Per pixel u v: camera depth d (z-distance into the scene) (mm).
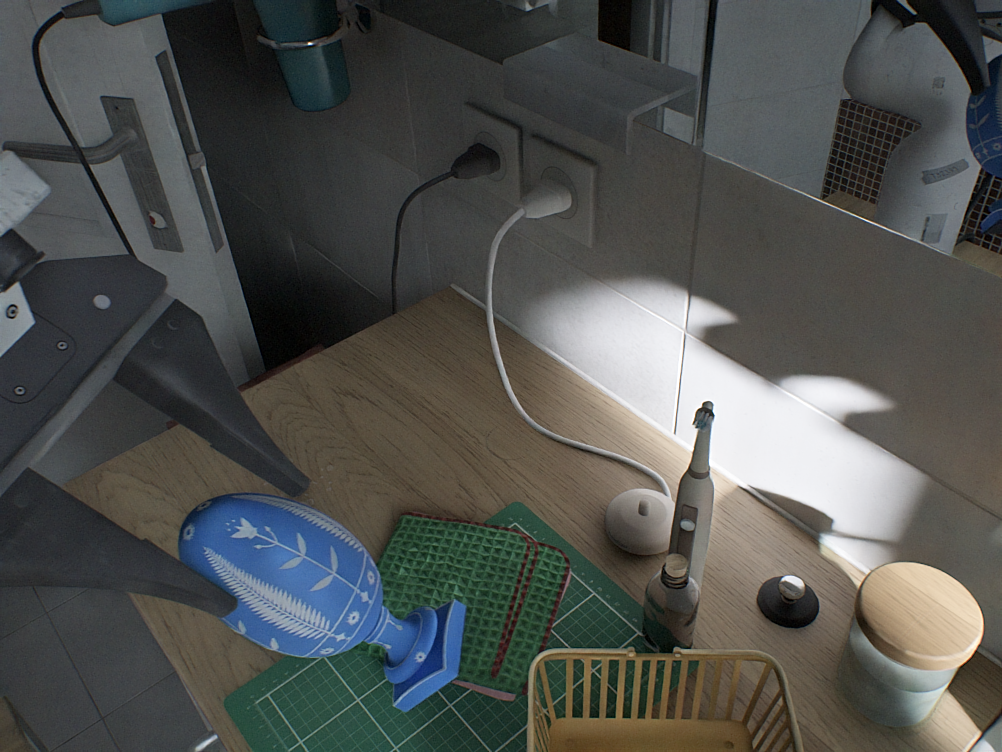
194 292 1181
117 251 1174
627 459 849
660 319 810
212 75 1389
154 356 343
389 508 827
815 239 635
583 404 918
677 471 842
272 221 1479
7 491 294
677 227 738
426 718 667
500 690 674
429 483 847
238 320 1213
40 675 1705
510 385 946
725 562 762
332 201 1254
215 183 1619
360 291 1324
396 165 1062
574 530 796
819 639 702
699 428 584
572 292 899
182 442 907
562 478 843
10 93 1053
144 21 947
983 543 642
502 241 957
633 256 799
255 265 1657
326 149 1192
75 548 299
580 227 825
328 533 351
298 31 888
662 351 829
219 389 354
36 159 1110
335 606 342
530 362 972
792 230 647
